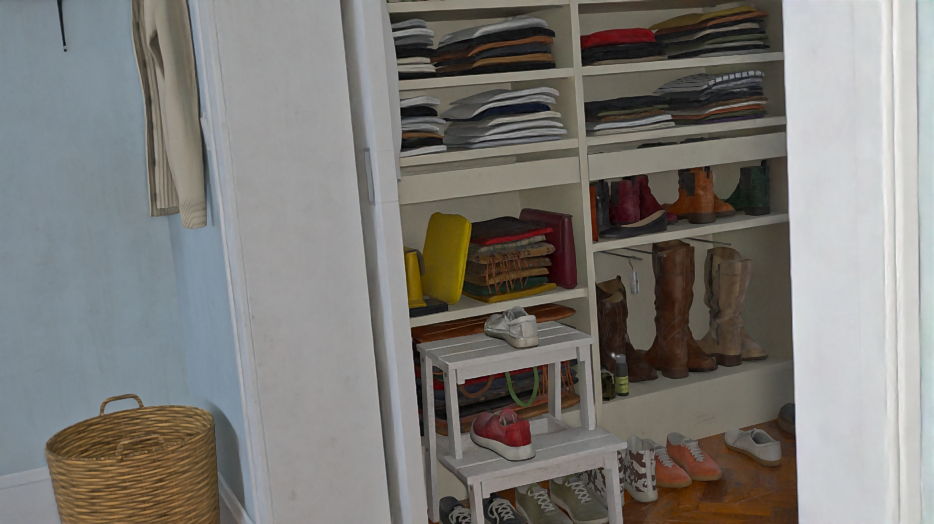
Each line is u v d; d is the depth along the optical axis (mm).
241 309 2051
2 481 2793
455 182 2787
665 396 3160
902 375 524
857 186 521
